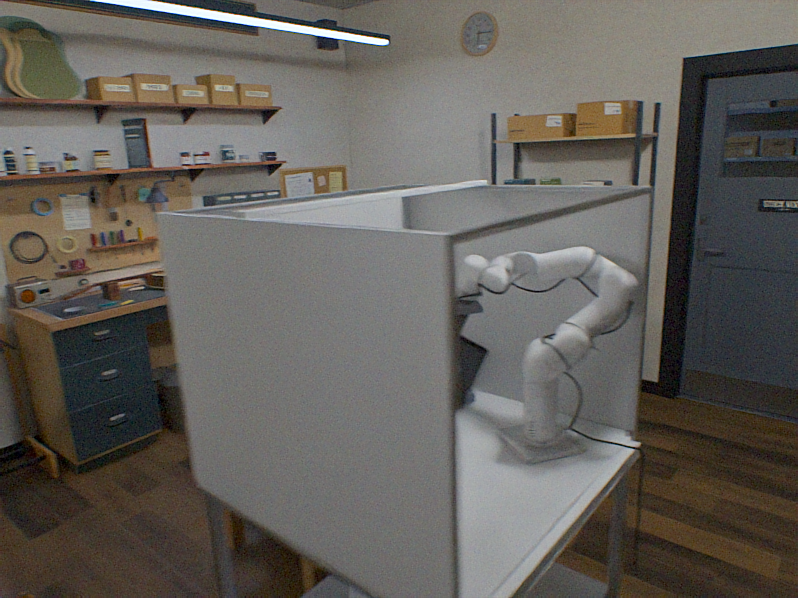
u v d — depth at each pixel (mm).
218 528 1704
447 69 4497
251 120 4481
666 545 2520
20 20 3248
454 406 996
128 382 3382
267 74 4538
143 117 3843
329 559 1315
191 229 1385
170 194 4041
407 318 997
